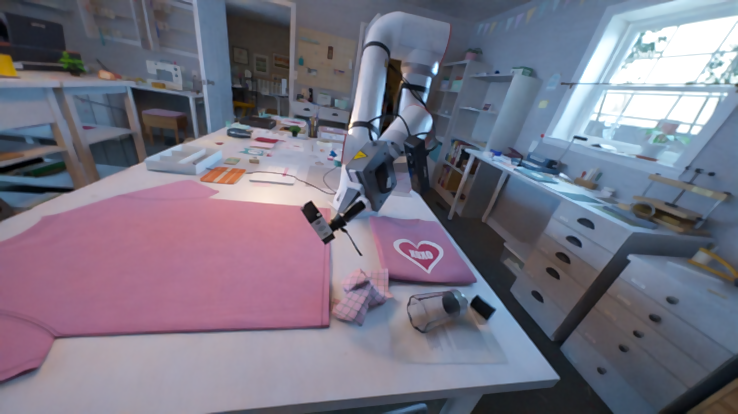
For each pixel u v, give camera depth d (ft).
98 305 1.378
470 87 10.391
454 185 11.384
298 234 2.335
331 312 1.633
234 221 2.331
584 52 6.694
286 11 17.459
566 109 7.063
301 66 11.586
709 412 3.005
